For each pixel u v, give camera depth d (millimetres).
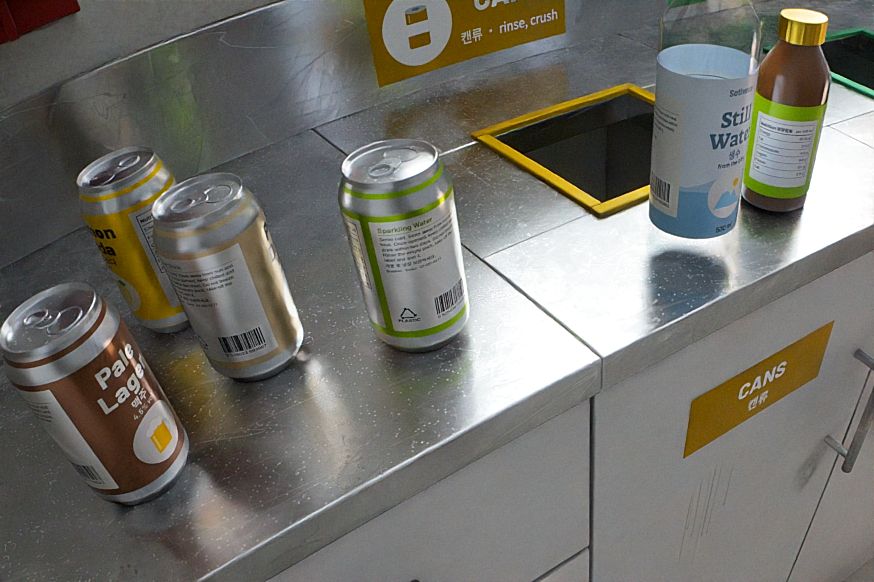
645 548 725
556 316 489
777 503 873
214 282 390
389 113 689
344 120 686
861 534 1245
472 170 609
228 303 403
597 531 640
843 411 809
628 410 542
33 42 477
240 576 394
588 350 468
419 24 664
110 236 421
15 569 385
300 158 642
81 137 547
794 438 772
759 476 782
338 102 676
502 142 658
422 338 453
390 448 425
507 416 445
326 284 520
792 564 1093
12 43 467
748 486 781
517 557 587
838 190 583
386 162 386
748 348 587
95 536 396
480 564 560
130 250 431
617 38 796
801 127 496
